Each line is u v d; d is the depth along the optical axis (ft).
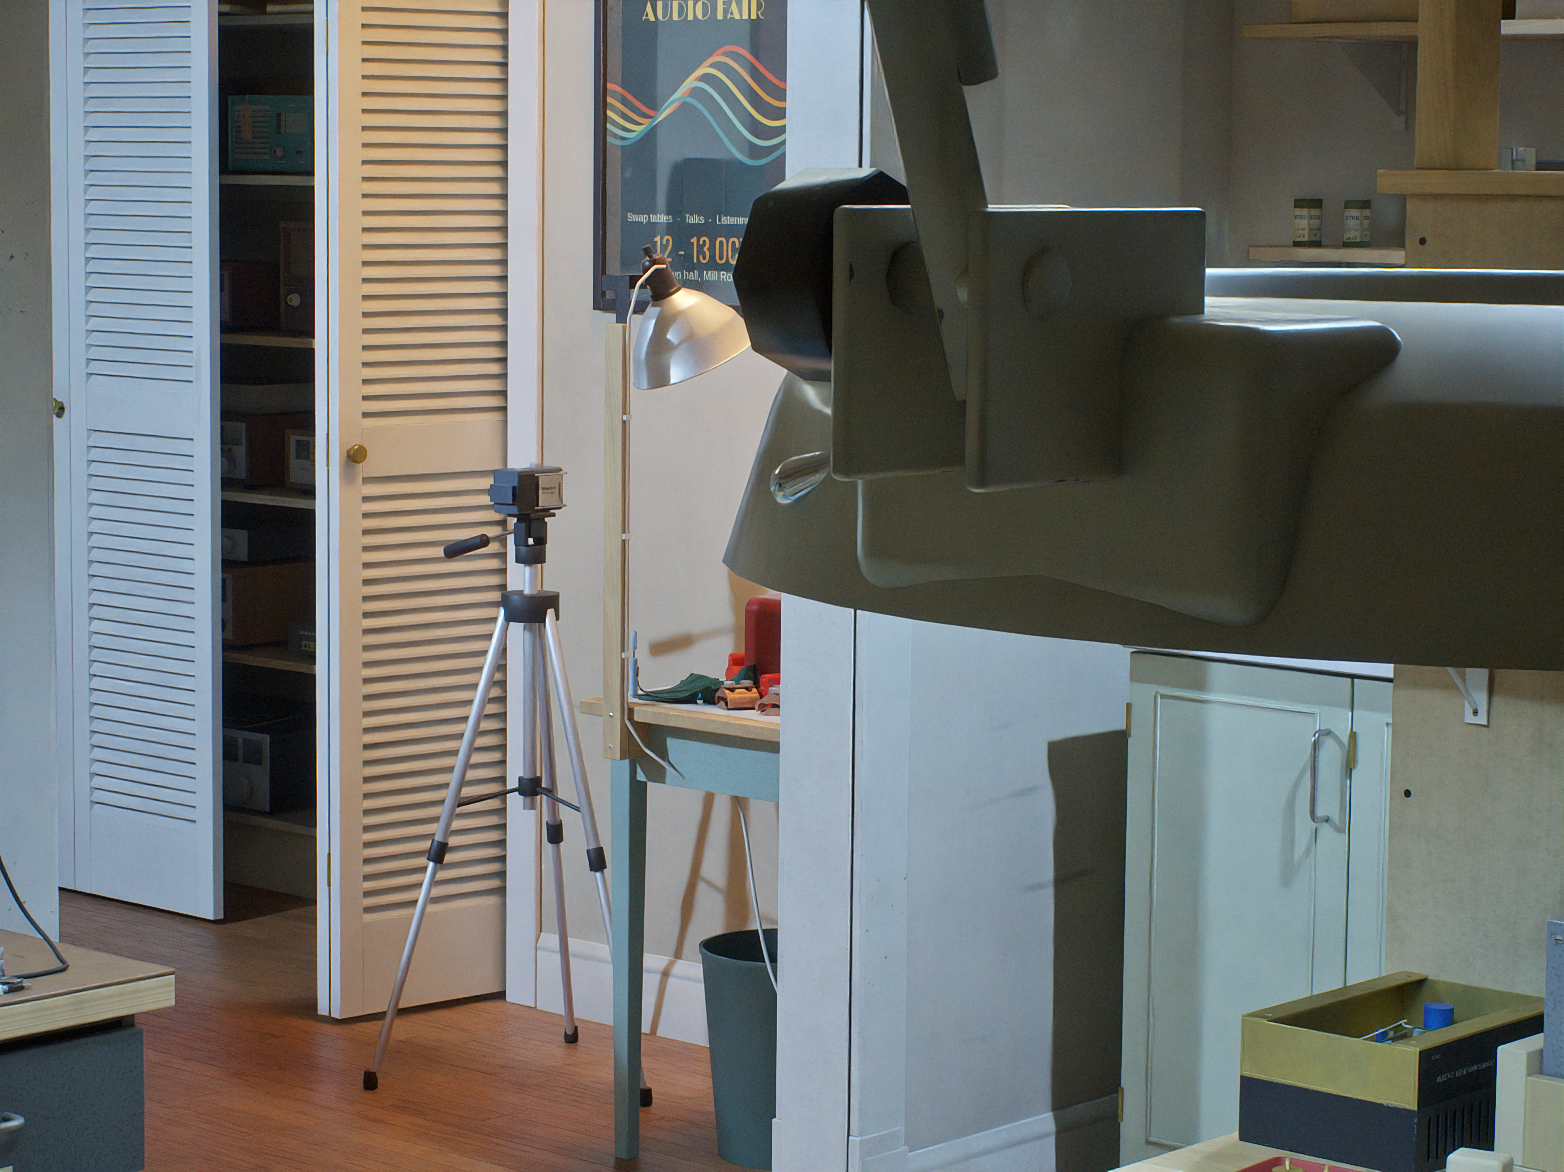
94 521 26.004
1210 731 17.738
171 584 25.447
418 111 22.439
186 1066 21.565
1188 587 1.380
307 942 24.963
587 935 22.843
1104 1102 19.161
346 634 22.349
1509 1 17.769
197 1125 20.268
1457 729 10.886
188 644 25.377
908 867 17.905
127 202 25.529
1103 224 1.378
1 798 13.932
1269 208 19.198
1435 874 10.972
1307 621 1.365
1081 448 1.379
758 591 21.710
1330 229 18.966
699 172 21.729
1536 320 1.431
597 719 22.648
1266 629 1.372
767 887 21.838
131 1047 12.020
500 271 22.880
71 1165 11.882
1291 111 19.066
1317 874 17.400
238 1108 20.636
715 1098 19.714
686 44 21.721
